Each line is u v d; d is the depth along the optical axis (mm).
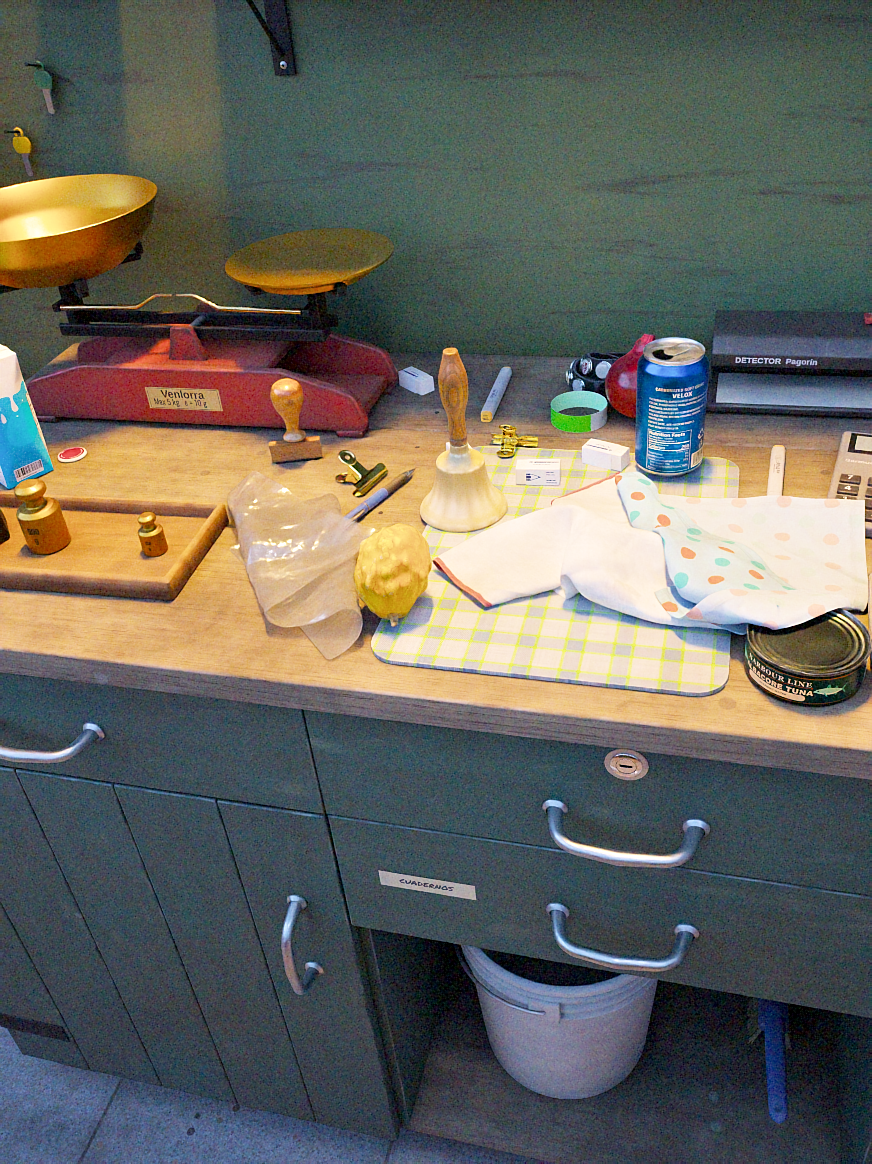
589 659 776
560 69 1053
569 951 861
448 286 1223
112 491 1059
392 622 810
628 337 1203
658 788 778
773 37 988
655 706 735
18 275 1056
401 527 817
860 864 771
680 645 780
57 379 1165
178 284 1314
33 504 934
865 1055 1086
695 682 745
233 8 1099
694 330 1178
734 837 788
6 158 1272
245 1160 1344
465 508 930
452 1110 1264
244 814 933
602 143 1084
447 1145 1337
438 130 1119
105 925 1120
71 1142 1382
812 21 973
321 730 838
